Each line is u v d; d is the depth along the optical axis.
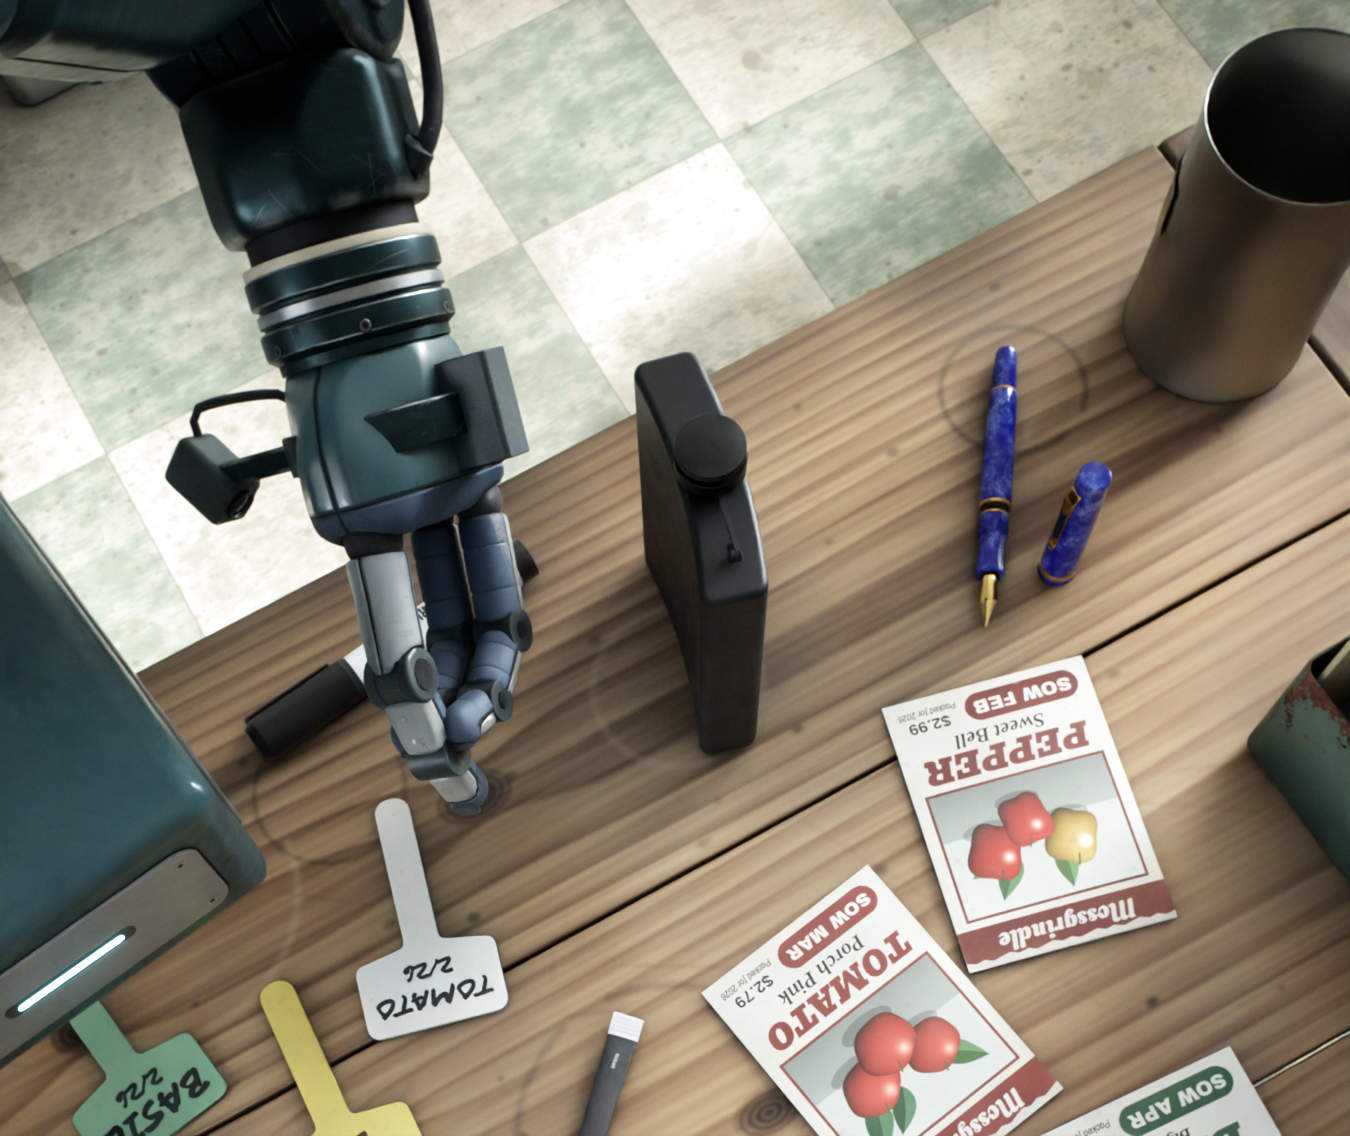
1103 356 0.665
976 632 0.640
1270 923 0.607
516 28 1.626
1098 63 1.583
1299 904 0.608
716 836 0.626
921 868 0.619
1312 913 0.607
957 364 0.668
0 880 0.480
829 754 0.631
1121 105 1.571
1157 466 0.653
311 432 0.466
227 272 1.577
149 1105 0.609
